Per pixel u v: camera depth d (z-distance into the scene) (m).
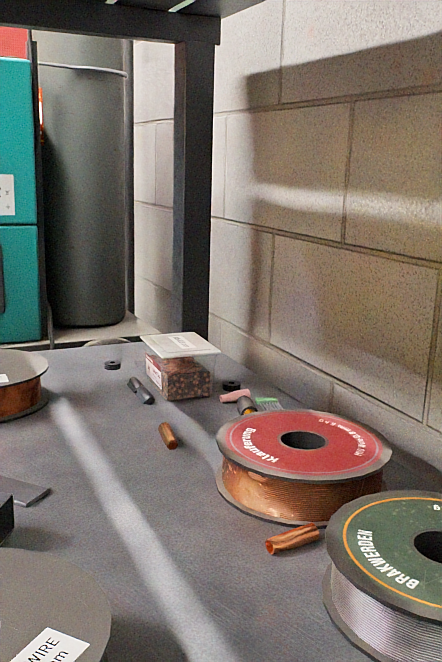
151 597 0.571
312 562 0.627
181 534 0.668
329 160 1.085
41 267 1.438
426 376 0.915
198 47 1.218
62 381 1.115
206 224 1.306
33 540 0.651
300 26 1.132
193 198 1.282
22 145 1.327
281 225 1.241
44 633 0.444
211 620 0.544
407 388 0.953
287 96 1.187
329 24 1.056
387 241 0.968
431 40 0.858
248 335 1.400
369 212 1.001
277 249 1.261
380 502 0.630
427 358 0.910
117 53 1.458
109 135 1.475
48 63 1.362
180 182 1.281
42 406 0.992
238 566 0.618
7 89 1.292
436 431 0.905
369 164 0.992
